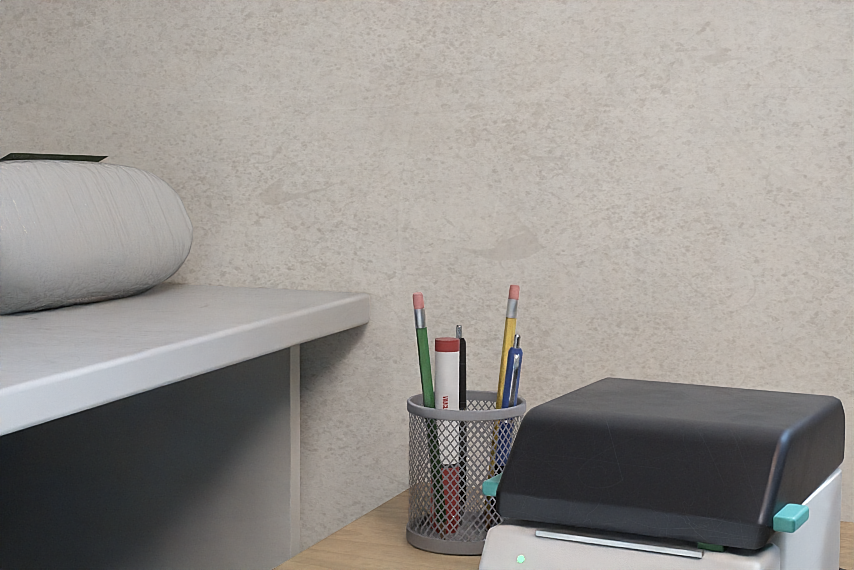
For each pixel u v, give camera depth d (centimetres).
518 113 122.0
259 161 130.2
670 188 118.4
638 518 81.8
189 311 114.8
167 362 97.6
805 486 85.7
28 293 110.5
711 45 116.3
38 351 95.2
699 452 82.9
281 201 129.9
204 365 102.1
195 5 130.9
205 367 102.2
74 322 108.4
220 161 131.5
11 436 138.0
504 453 106.1
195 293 126.4
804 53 114.0
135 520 134.4
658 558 80.4
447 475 105.6
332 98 127.4
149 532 134.0
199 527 132.2
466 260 124.7
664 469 82.9
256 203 130.7
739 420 85.2
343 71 126.8
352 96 126.7
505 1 121.5
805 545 86.4
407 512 117.4
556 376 123.0
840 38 113.1
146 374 95.3
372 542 109.1
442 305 125.8
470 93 123.2
